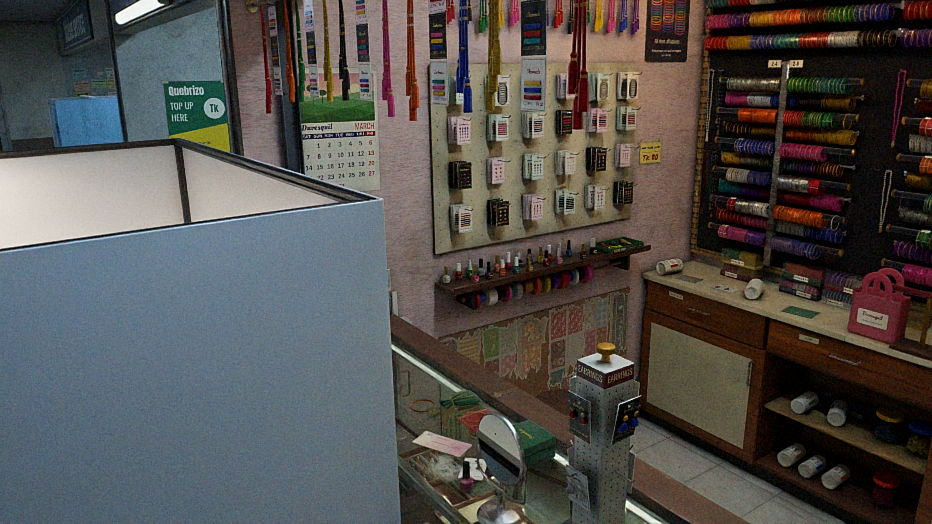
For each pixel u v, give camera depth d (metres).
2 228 1.939
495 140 2.730
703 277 3.334
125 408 0.913
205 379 0.969
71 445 0.883
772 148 3.047
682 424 3.382
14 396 0.832
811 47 2.830
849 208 2.873
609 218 3.196
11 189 1.931
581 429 1.224
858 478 2.923
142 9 2.939
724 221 3.409
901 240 2.717
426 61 2.497
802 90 2.877
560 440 1.716
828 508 2.828
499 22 2.590
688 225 3.567
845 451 3.070
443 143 2.596
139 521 0.957
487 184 2.755
